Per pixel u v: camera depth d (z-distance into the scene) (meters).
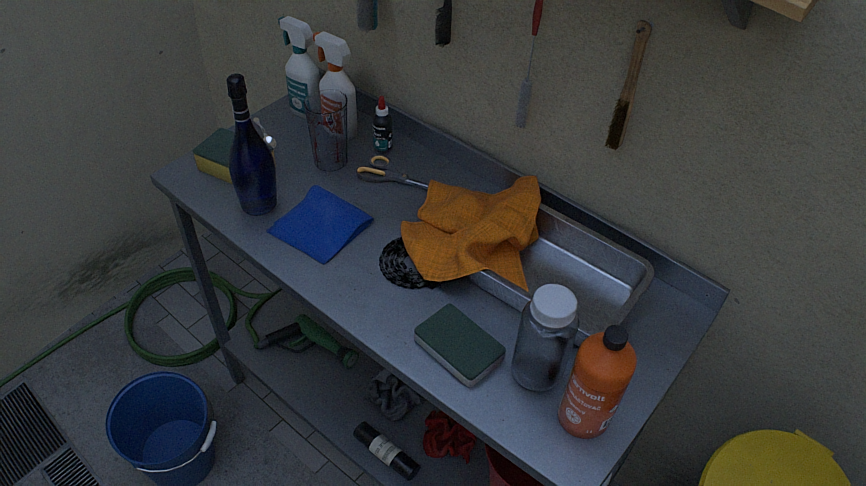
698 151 1.109
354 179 1.460
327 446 1.950
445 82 1.440
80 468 1.854
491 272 1.191
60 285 2.094
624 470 1.815
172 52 2.007
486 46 1.303
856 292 1.024
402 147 1.540
